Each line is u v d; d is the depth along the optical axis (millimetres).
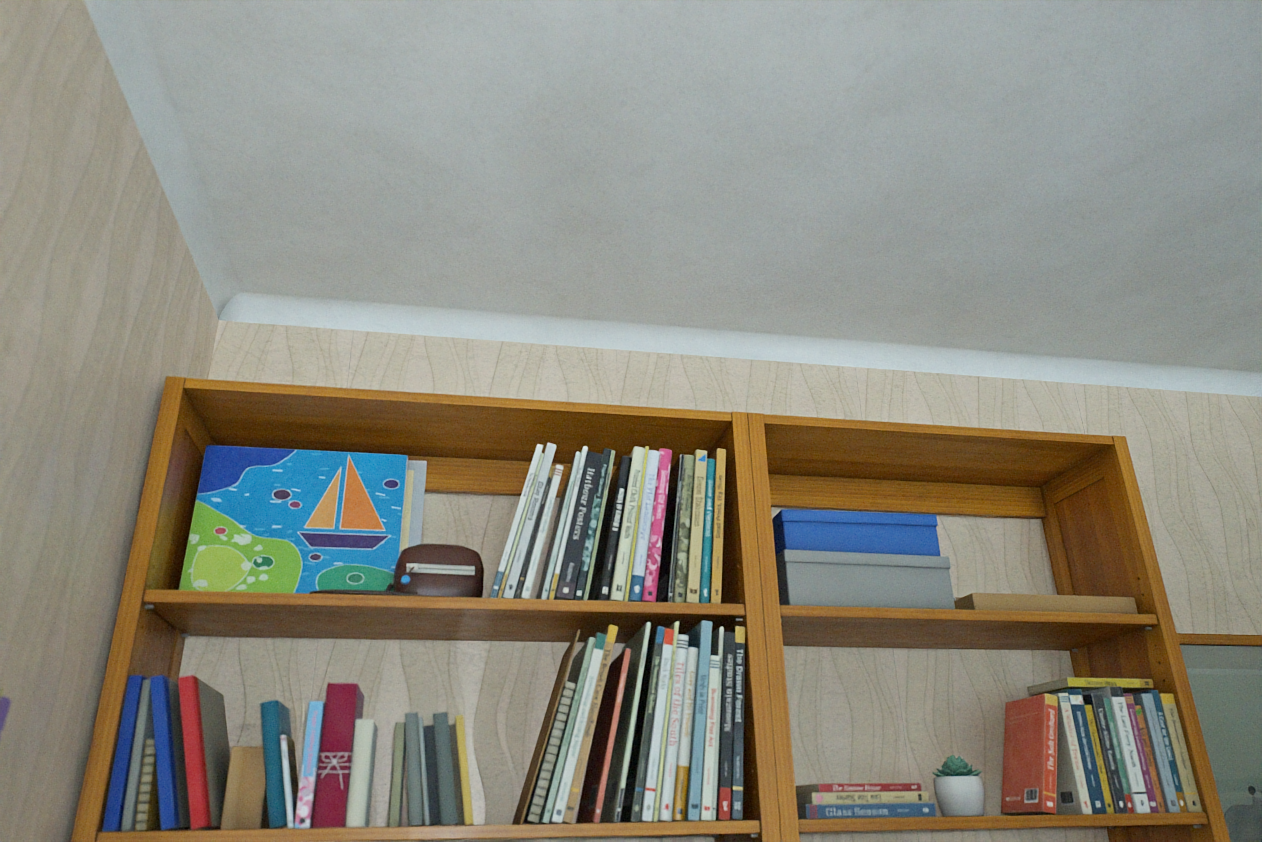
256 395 1583
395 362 1955
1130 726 1626
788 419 1742
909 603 1655
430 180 1593
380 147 1515
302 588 1585
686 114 1459
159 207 1517
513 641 1767
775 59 1358
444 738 1408
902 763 1810
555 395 1993
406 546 1670
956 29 1314
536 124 1473
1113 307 2027
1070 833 1816
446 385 1955
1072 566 1968
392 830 1343
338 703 1401
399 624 1590
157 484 1476
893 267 1867
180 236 1635
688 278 1890
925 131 1505
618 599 1545
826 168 1584
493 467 1866
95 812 1281
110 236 1319
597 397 2010
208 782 1359
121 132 1338
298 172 1568
